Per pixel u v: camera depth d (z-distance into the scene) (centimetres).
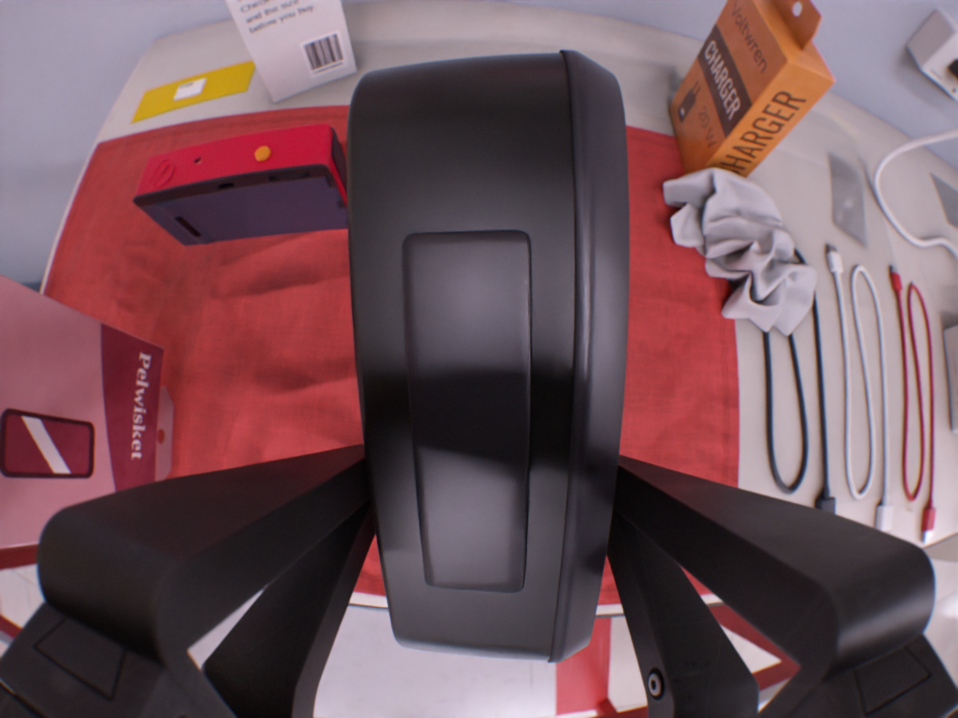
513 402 6.8
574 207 6.3
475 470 7.2
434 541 7.6
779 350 24.2
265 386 22.7
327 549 7.5
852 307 25.1
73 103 34.8
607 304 6.7
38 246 74.5
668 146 26.8
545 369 6.9
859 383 23.9
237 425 22.2
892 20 18.6
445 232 6.8
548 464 7.3
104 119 39.7
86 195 25.2
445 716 72.1
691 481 7.0
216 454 21.8
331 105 26.7
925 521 21.3
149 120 26.8
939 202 28.8
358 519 8.2
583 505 7.3
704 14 27.5
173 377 22.6
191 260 24.1
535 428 7.2
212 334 23.2
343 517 7.1
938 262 26.9
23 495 9.8
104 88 34.3
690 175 23.4
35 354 11.1
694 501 5.9
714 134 21.8
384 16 29.2
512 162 6.3
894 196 28.0
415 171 6.5
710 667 5.4
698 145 23.9
